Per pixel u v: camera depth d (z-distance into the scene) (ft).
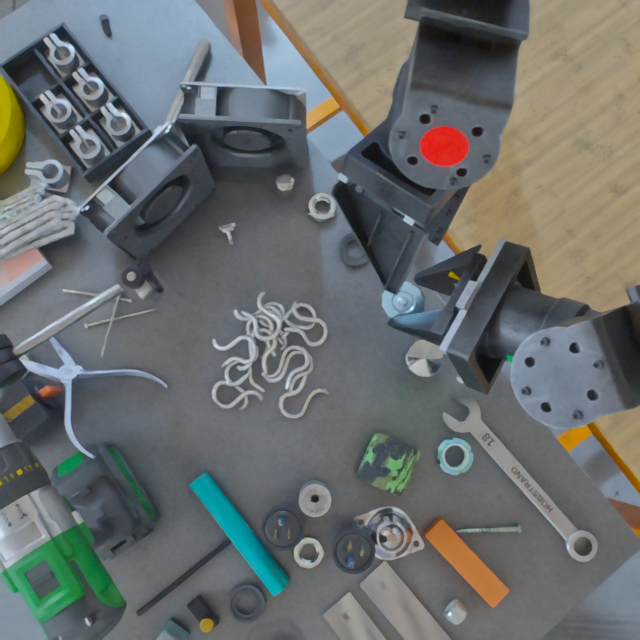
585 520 2.365
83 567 1.609
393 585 2.294
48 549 1.573
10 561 1.564
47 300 2.396
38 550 1.566
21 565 1.563
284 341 2.376
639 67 2.608
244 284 2.434
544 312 1.560
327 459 2.358
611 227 2.511
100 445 2.215
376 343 2.423
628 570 5.098
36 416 2.160
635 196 2.532
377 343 2.423
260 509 2.324
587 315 1.530
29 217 2.324
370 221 1.664
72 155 2.462
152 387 2.368
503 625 2.303
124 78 2.526
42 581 1.555
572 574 2.337
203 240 2.450
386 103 2.543
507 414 2.406
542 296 1.606
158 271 2.427
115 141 2.461
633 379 1.276
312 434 2.368
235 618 2.249
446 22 1.228
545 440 2.399
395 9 2.600
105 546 2.054
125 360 2.377
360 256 2.466
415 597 2.291
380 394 2.398
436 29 1.232
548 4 2.630
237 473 2.338
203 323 2.407
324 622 2.280
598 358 1.252
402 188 1.495
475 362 1.608
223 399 2.372
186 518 2.310
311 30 2.573
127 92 2.519
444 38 1.251
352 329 2.427
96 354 2.376
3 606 4.878
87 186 2.461
